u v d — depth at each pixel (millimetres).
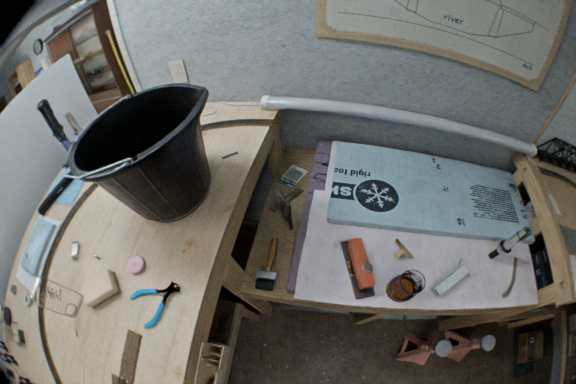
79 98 728
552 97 567
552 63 453
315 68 723
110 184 348
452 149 935
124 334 378
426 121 776
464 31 493
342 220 732
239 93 839
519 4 328
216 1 500
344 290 636
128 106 464
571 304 798
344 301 618
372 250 707
